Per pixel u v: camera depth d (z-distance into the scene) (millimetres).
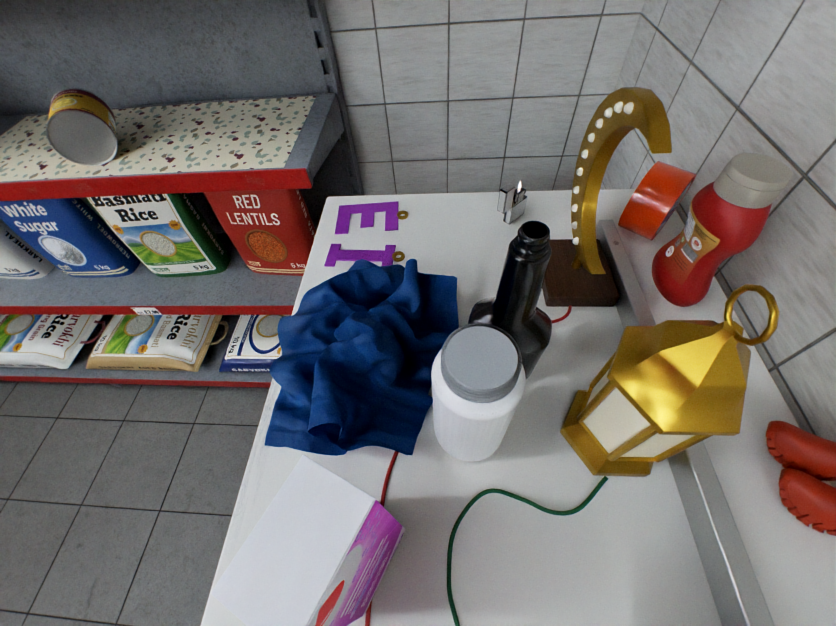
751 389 393
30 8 698
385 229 585
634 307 426
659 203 469
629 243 534
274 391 433
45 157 718
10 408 1454
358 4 697
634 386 256
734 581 272
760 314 427
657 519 329
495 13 698
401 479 366
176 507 1193
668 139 293
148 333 1317
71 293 1047
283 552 175
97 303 1015
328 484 192
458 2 687
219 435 1330
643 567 309
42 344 1326
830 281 346
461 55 760
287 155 649
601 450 342
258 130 713
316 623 170
